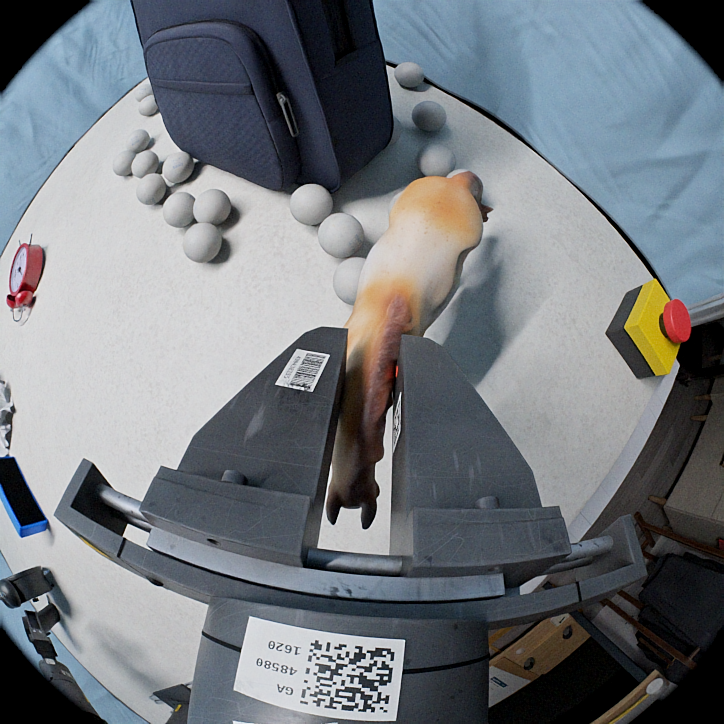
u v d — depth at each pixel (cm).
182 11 8.5
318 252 27.5
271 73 14.3
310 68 13.6
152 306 27.3
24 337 27.5
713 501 54.7
